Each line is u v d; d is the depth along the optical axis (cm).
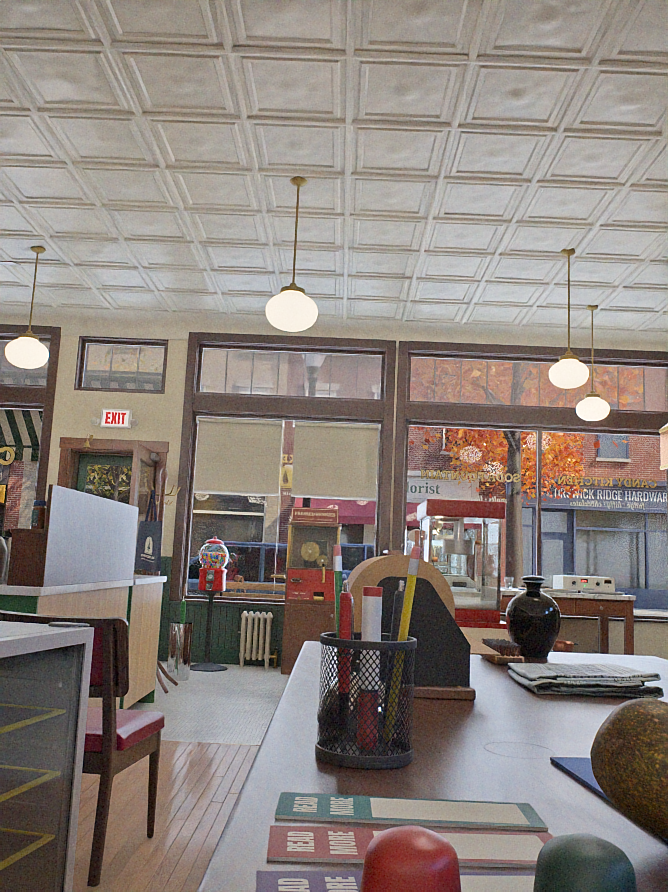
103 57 403.4
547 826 49.3
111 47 392.9
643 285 688.1
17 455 948.0
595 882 22.9
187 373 833.9
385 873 23.2
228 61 400.3
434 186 526.7
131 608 496.2
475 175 507.9
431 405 828.4
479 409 827.6
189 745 447.2
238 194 551.8
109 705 260.8
